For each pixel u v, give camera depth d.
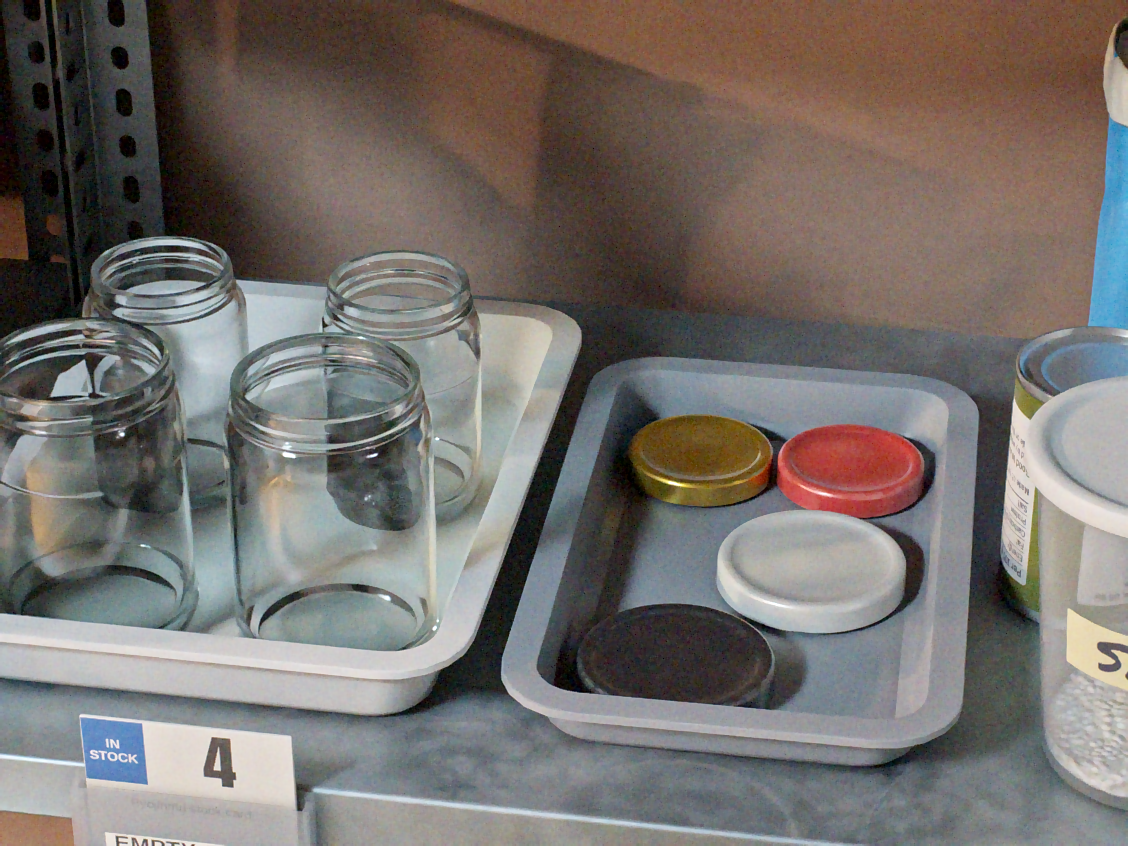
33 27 1.435
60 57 1.401
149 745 1.082
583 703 1.086
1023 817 1.071
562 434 1.333
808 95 1.402
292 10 1.429
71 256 1.460
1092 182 1.398
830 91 1.399
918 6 1.369
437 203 1.468
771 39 1.391
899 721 1.076
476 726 1.124
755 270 1.455
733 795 1.084
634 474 1.281
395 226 1.480
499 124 1.440
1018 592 1.193
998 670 1.159
